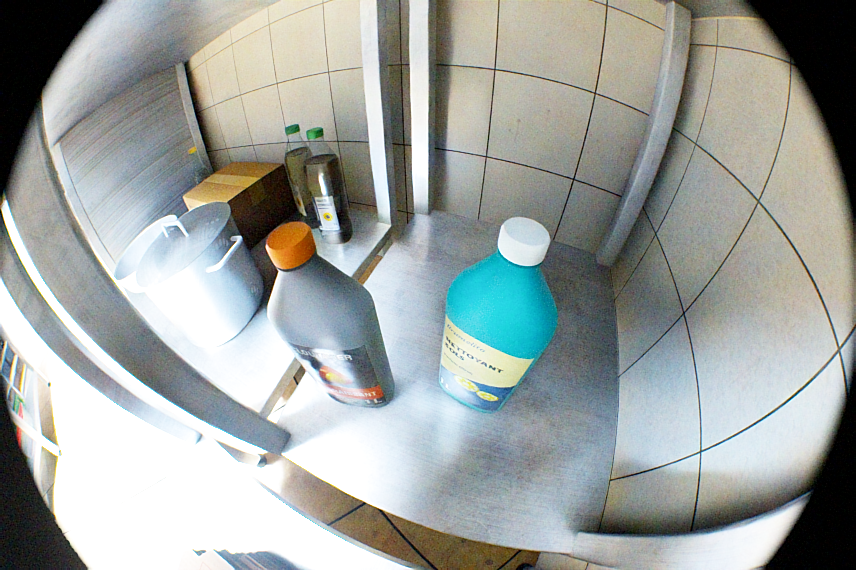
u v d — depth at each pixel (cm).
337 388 30.0
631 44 23.7
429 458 31.0
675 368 25.7
